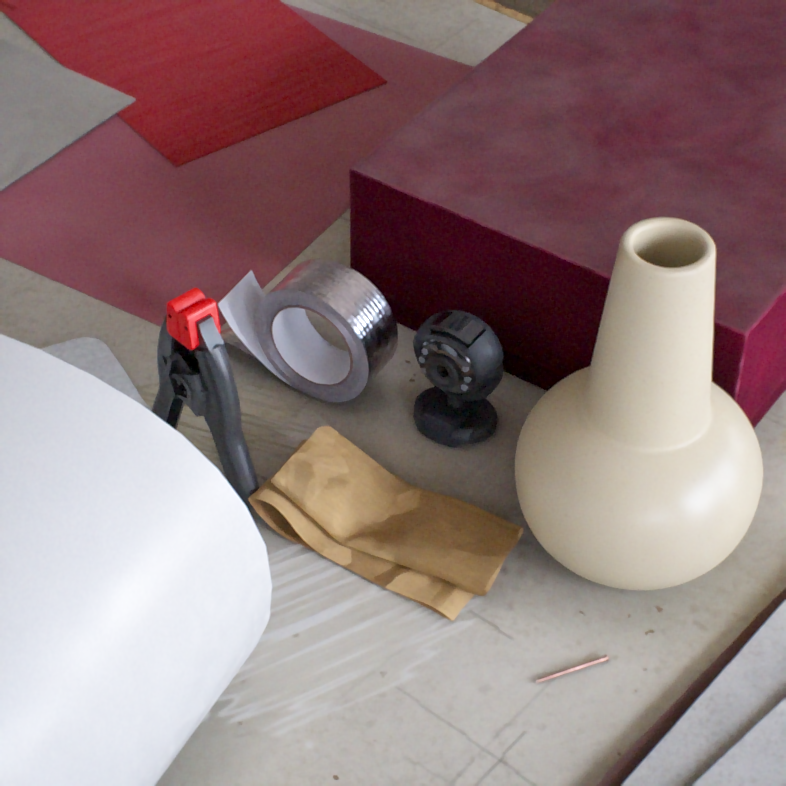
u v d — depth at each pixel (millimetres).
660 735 1131
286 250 1490
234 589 1048
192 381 1226
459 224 1320
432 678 1171
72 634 951
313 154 1587
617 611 1213
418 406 1333
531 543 1257
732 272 1269
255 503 1258
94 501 991
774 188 1340
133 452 1017
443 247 1343
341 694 1161
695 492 1152
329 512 1248
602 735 1140
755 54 1472
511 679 1171
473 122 1399
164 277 1463
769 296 1250
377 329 1310
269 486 1265
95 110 1628
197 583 1020
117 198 1539
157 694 996
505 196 1330
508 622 1206
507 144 1378
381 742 1135
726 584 1231
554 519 1175
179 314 1198
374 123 1622
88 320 1425
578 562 1185
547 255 1286
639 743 1126
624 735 1140
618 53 1471
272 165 1575
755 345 1247
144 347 1402
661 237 1121
